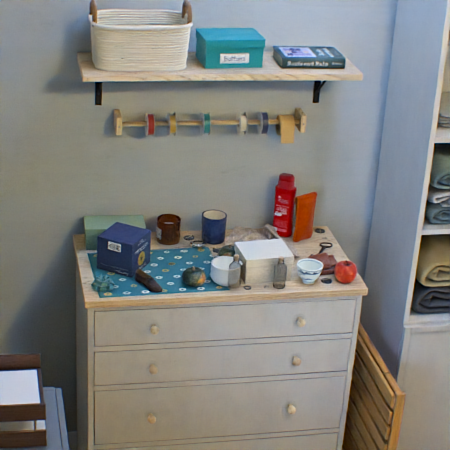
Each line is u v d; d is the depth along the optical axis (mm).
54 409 3089
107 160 3592
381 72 3650
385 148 3702
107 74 3221
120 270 3414
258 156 3693
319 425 3646
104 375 3396
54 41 3387
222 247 3531
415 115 3424
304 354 3509
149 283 3343
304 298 3419
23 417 2871
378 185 3784
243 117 3547
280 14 3494
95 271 3432
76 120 3512
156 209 3702
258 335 3444
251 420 3581
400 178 3574
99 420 3464
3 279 3701
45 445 2923
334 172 3775
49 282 3740
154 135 3588
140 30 3201
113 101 3510
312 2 3498
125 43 3220
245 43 3317
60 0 3335
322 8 3513
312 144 3713
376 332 3850
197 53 3410
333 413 3635
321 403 3607
